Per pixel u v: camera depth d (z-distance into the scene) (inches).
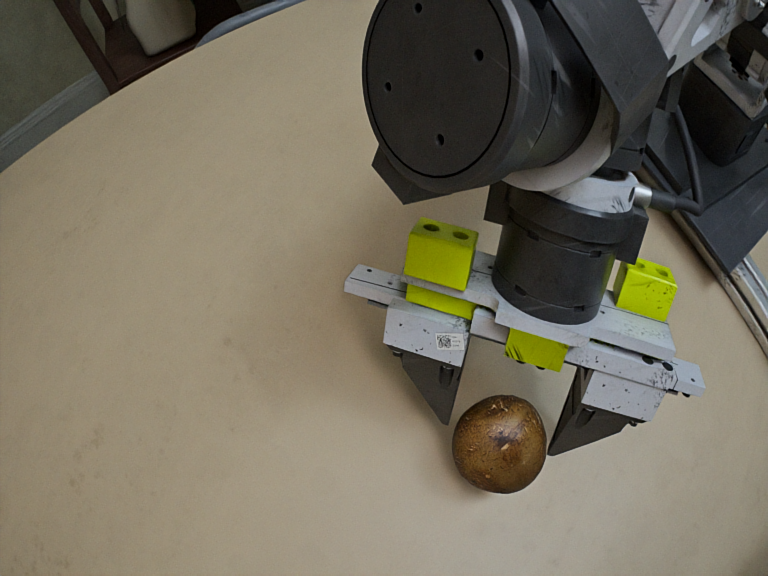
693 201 7.86
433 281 8.80
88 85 62.54
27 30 49.35
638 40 4.23
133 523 12.14
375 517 12.29
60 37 53.96
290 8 22.44
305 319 14.87
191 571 11.60
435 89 4.83
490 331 8.97
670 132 15.63
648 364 8.13
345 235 16.12
